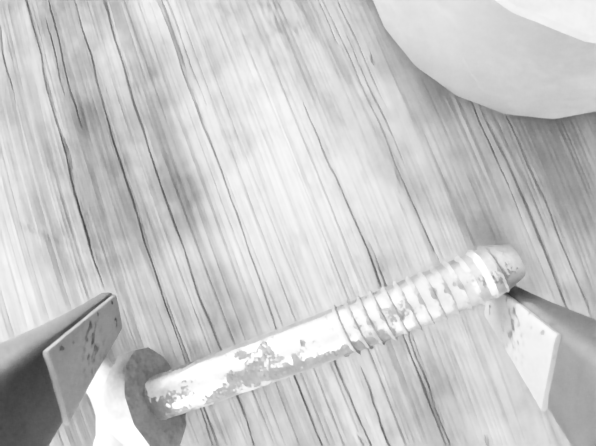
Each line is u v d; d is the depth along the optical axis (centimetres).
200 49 13.4
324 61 12.9
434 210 12.4
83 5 13.9
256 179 12.9
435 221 12.3
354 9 12.9
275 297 12.7
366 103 12.7
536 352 8.8
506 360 11.9
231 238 12.9
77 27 13.9
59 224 13.5
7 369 7.4
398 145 12.6
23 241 13.6
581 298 11.8
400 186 12.5
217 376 10.6
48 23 14.0
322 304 12.6
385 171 12.6
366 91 12.8
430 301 9.9
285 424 12.5
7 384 7.2
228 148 13.1
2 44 14.2
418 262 12.3
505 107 11.8
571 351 7.7
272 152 12.9
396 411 12.2
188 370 11.0
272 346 10.5
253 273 12.8
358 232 12.6
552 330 8.2
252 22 13.2
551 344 8.2
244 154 13.0
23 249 13.6
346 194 12.7
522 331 9.4
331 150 12.8
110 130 13.5
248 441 12.6
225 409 12.7
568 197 12.0
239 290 12.8
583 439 7.1
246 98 13.1
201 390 10.7
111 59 13.7
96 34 13.8
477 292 9.7
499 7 7.9
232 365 10.6
